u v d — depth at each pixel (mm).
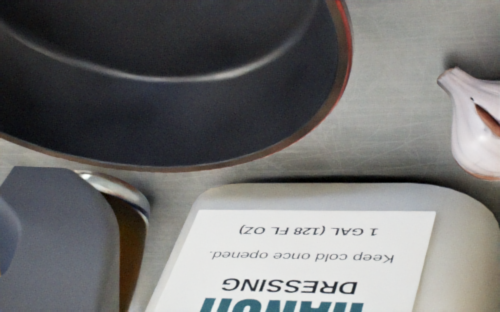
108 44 557
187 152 546
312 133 584
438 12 504
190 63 556
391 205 569
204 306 546
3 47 560
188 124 555
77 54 567
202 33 538
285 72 530
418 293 528
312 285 541
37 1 544
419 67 533
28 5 547
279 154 603
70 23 551
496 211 603
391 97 552
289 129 511
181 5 527
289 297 539
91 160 552
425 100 549
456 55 522
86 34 555
